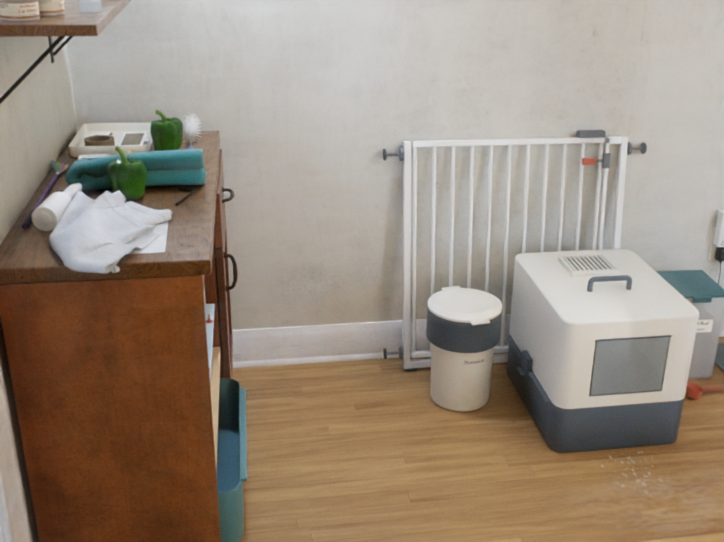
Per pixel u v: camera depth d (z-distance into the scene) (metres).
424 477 2.398
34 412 1.734
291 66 2.594
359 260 2.873
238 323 2.886
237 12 2.509
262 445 2.518
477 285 2.985
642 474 2.433
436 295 2.690
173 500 1.869
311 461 2.453
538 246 2.967
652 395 2.486
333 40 2.586
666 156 2.919
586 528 2.219
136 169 1.934
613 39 2.732
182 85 2.561
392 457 2.479
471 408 2.702
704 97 2.861
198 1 2.479
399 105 2.696
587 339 2.375
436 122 2.737
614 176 2.915
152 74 2.534
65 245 1.651
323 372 2.909
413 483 2.372
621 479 2.410
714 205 3.023
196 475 1.855
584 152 2.863
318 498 2.304
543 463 2.470
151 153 2.035
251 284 2.840
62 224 1.773
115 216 1.801
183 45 2.518
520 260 2.741
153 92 2.554
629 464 2.475
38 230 1.795
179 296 1.692
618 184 2.880
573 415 2.467
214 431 1.995
